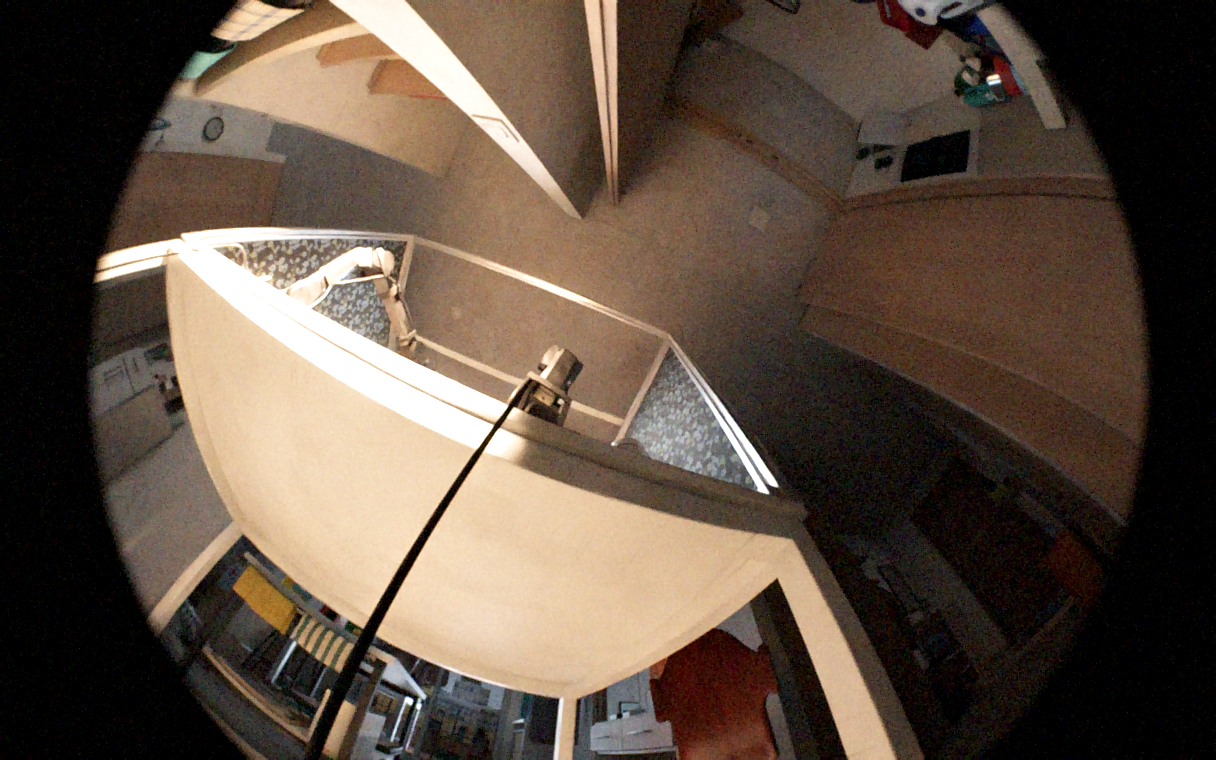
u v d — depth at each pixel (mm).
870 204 1201
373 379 217
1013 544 910
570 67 462
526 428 255
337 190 1386
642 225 1609
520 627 410
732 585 308
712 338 1849
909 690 481
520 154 618
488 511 294
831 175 1394
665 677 562
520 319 1800
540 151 610
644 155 1456
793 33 799
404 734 589
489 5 169
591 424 2058
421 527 312
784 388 1974
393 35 136
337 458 278
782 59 1054
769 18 769
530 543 312
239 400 252
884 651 758
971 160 479
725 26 975
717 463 568
